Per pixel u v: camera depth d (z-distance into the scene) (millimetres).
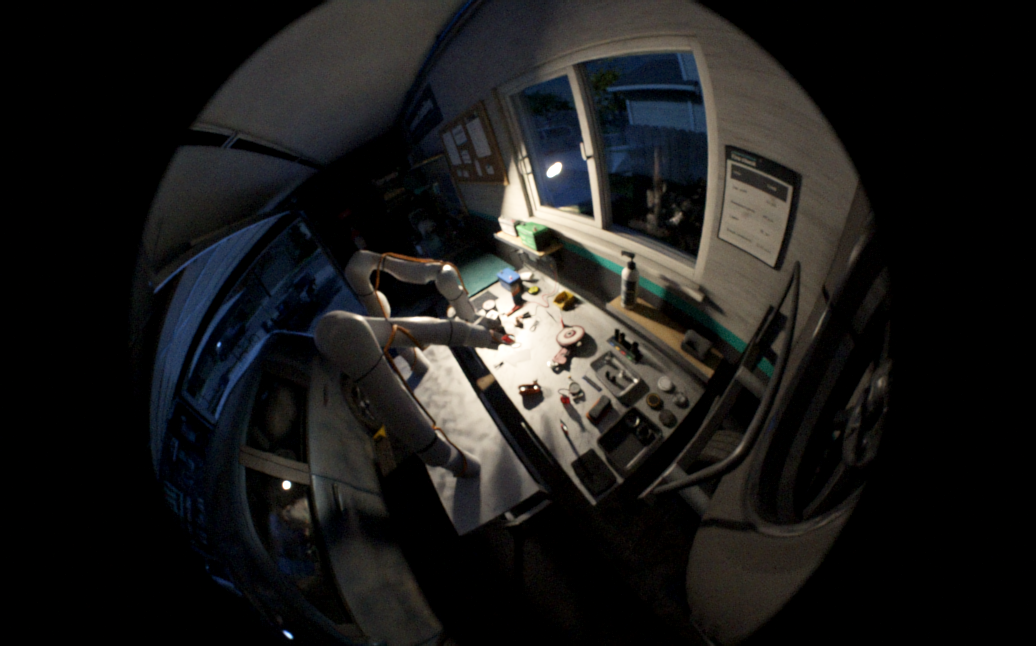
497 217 1541
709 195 384
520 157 944
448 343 578
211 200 344
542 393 974
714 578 65
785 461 154
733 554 73
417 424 483
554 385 983
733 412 599
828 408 113
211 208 398
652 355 926
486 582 1008
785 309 301
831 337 126
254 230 1166
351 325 314
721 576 60
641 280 780
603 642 465
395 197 2720
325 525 679
